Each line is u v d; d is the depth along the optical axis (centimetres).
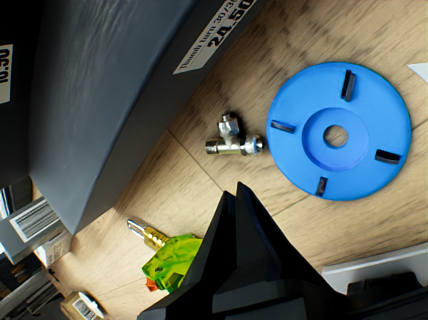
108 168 17.9
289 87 14.2
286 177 17.1
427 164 12.4
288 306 6.0
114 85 12.6
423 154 12.3
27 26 13.2
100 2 10.7
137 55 11.0
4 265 61.0
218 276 11.2
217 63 16.8
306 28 13.0
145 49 10.6
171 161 23.1
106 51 11.9
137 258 36.4
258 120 17.1
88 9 11.3
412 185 13.3
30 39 14.2
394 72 11.5
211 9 9.8
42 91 17.2
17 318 200.6
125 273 42.5
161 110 16.5
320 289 6.7
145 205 28.4
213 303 7.3
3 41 12.6
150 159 24.5
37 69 16.4
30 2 12.0
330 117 14.1
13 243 29.6
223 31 12.6
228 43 14.9
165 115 18.1
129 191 29.0
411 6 9.8
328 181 15.2
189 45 11.4
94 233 41.6
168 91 14.6
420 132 12.0
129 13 10.2
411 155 12.7
